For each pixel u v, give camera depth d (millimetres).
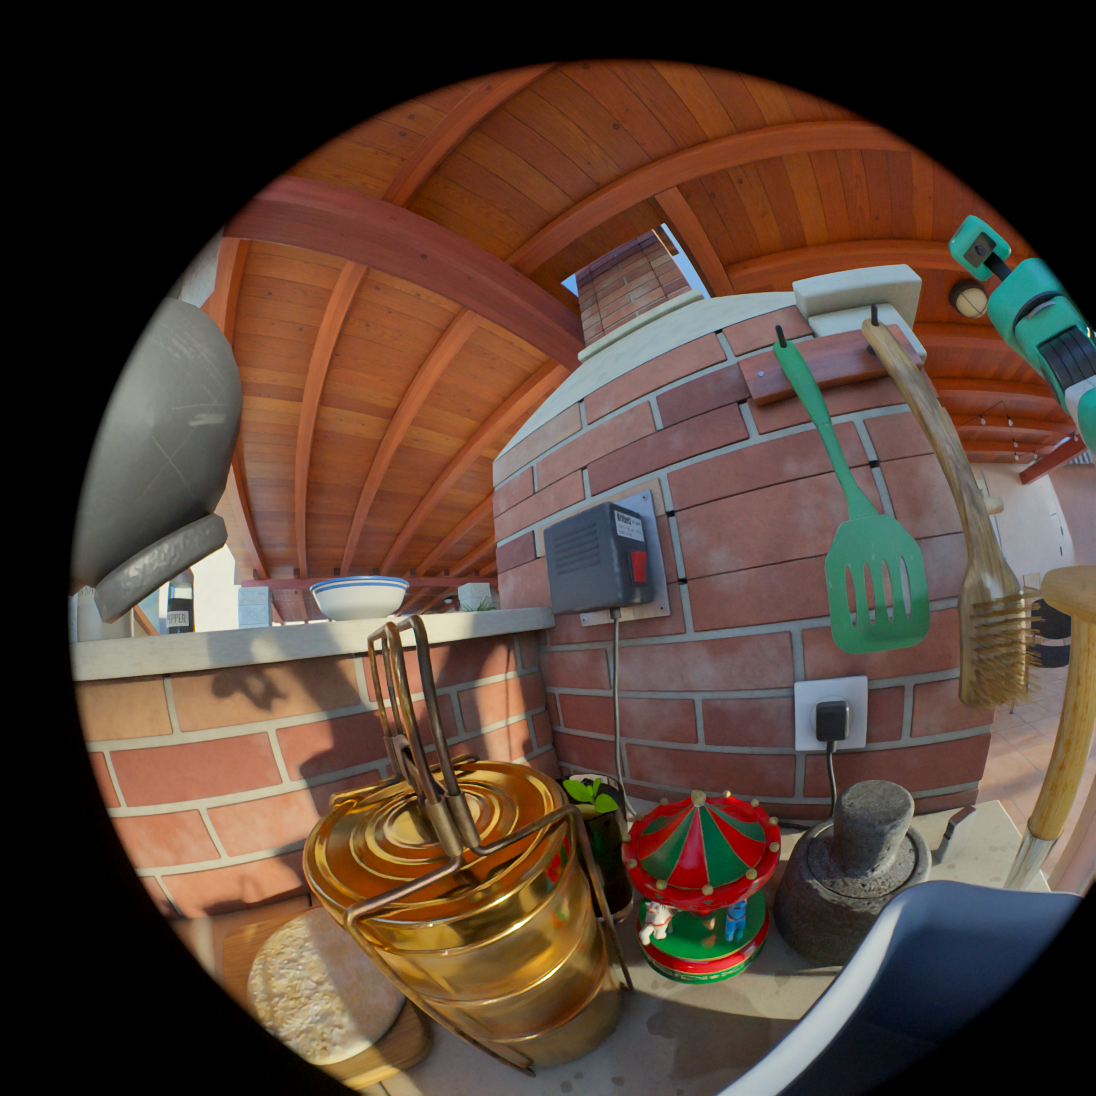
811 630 284
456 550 3984
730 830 145
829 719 244
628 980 104
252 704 158
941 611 196
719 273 742
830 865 138
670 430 363
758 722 319
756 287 783
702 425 337
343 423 1205
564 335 950
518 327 854
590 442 441
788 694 302
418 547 3471
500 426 1738
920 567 146
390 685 138
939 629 197
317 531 2139
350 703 261
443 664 378
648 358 378
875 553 166
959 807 155
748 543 320
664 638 391
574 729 496
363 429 1346
